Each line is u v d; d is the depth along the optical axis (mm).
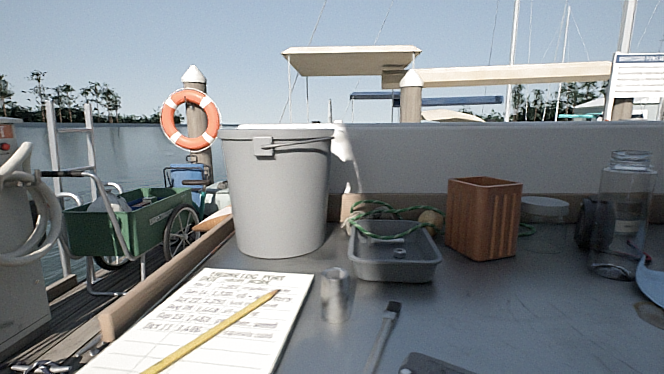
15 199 1479
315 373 250
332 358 266
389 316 308
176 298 343
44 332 1630
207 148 3392
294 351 274
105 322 281
